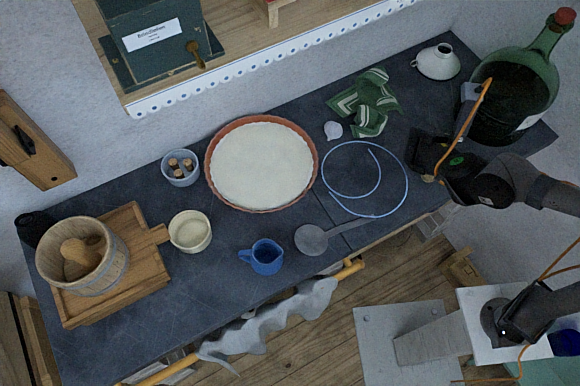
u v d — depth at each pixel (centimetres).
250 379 159.9
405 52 121.6
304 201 100.5
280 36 58.9
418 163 82.3
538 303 75.0
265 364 162.3
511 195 59.6
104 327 87.7
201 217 95.5
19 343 98.2
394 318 168.6
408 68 118.9
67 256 74.3
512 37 108.3
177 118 97.4
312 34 60.4
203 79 56.8
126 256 83.7
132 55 49.7
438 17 117.5
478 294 93.8
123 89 53.5
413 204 100.0
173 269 93.1
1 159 69.3
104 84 79.2
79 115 82.2
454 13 120.0
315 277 109.6
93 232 85.3
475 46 120.8
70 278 81.9
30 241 89.6
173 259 94.2
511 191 59.5
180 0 46.9
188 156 103.7
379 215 98.8
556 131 109.4
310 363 162.4
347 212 99.2
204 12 61.0
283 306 98.3
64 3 63.1
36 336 104.2
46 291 91.0
